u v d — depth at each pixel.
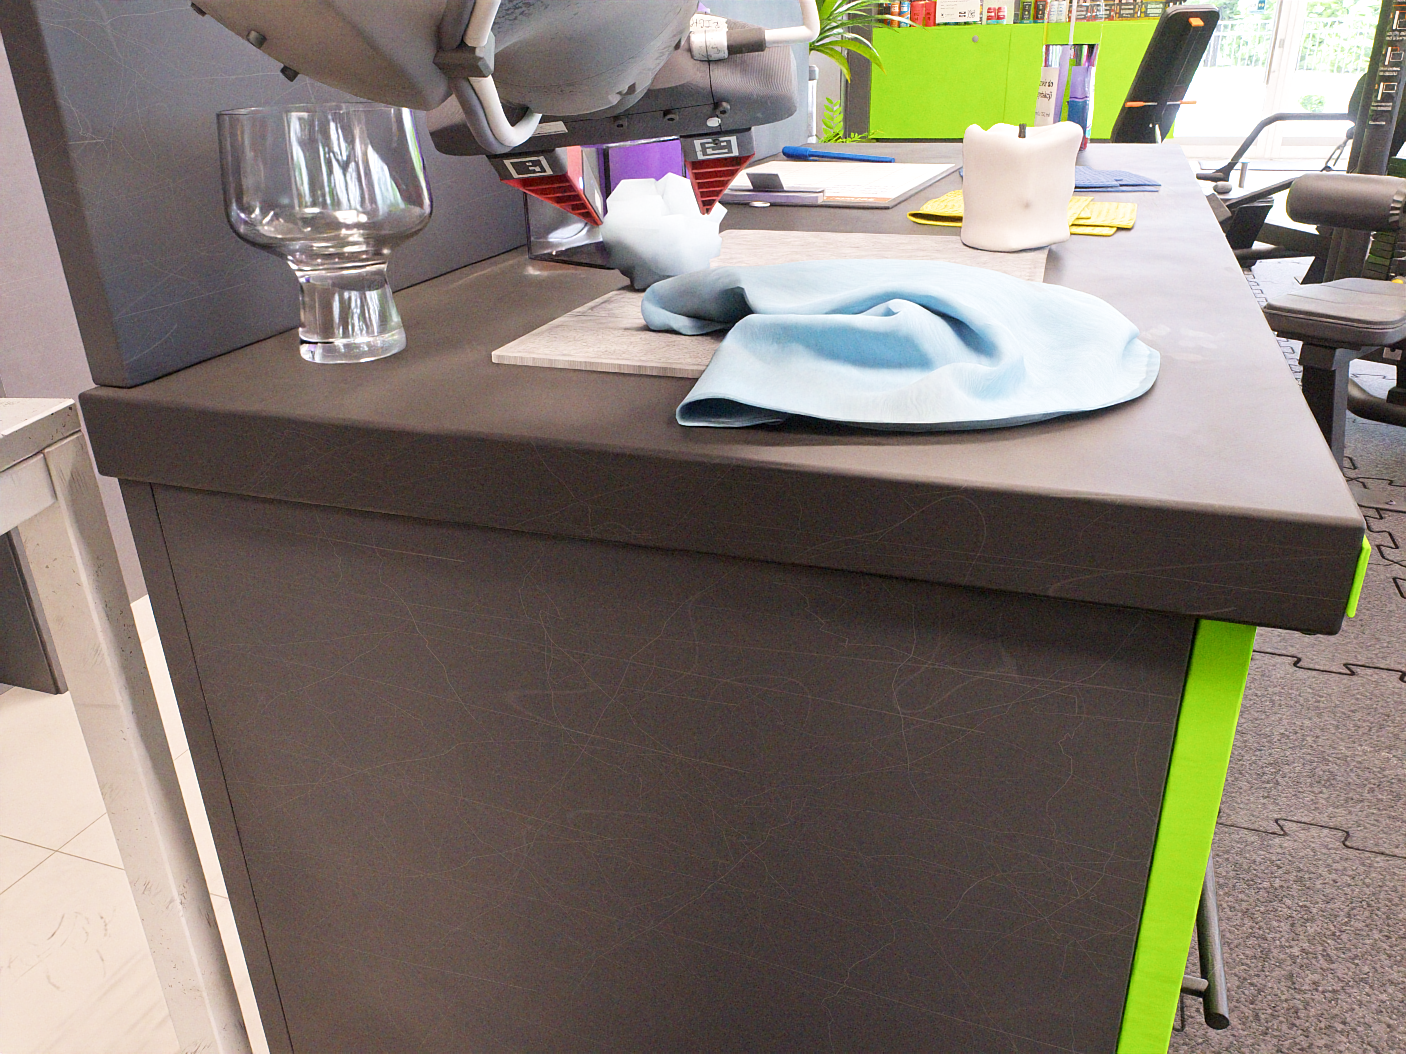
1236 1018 1.261
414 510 0.437
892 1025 0.474
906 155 1.314
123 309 0.468
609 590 0.432
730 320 0.522
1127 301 0.582
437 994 0.575
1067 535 0.350
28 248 1.816
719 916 0.483
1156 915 0.409
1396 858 1.495
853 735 0.420
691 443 0.394
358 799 0.534
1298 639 2.034
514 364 0.498
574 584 0.437
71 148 0.436
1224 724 0.370
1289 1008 1.272
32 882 1.522
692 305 0.520
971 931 0.439
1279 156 9.204
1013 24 7.449
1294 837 1.539
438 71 0.267
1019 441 0.387
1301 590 0.332
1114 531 0.344
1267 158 9.241
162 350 0.491
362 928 0.575
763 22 1.255
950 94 7.756
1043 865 0.415
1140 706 0.375
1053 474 0.358
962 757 0.408
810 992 0.483
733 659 0.425
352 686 0.504
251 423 0.447
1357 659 1.965
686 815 0.466
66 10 0.427
